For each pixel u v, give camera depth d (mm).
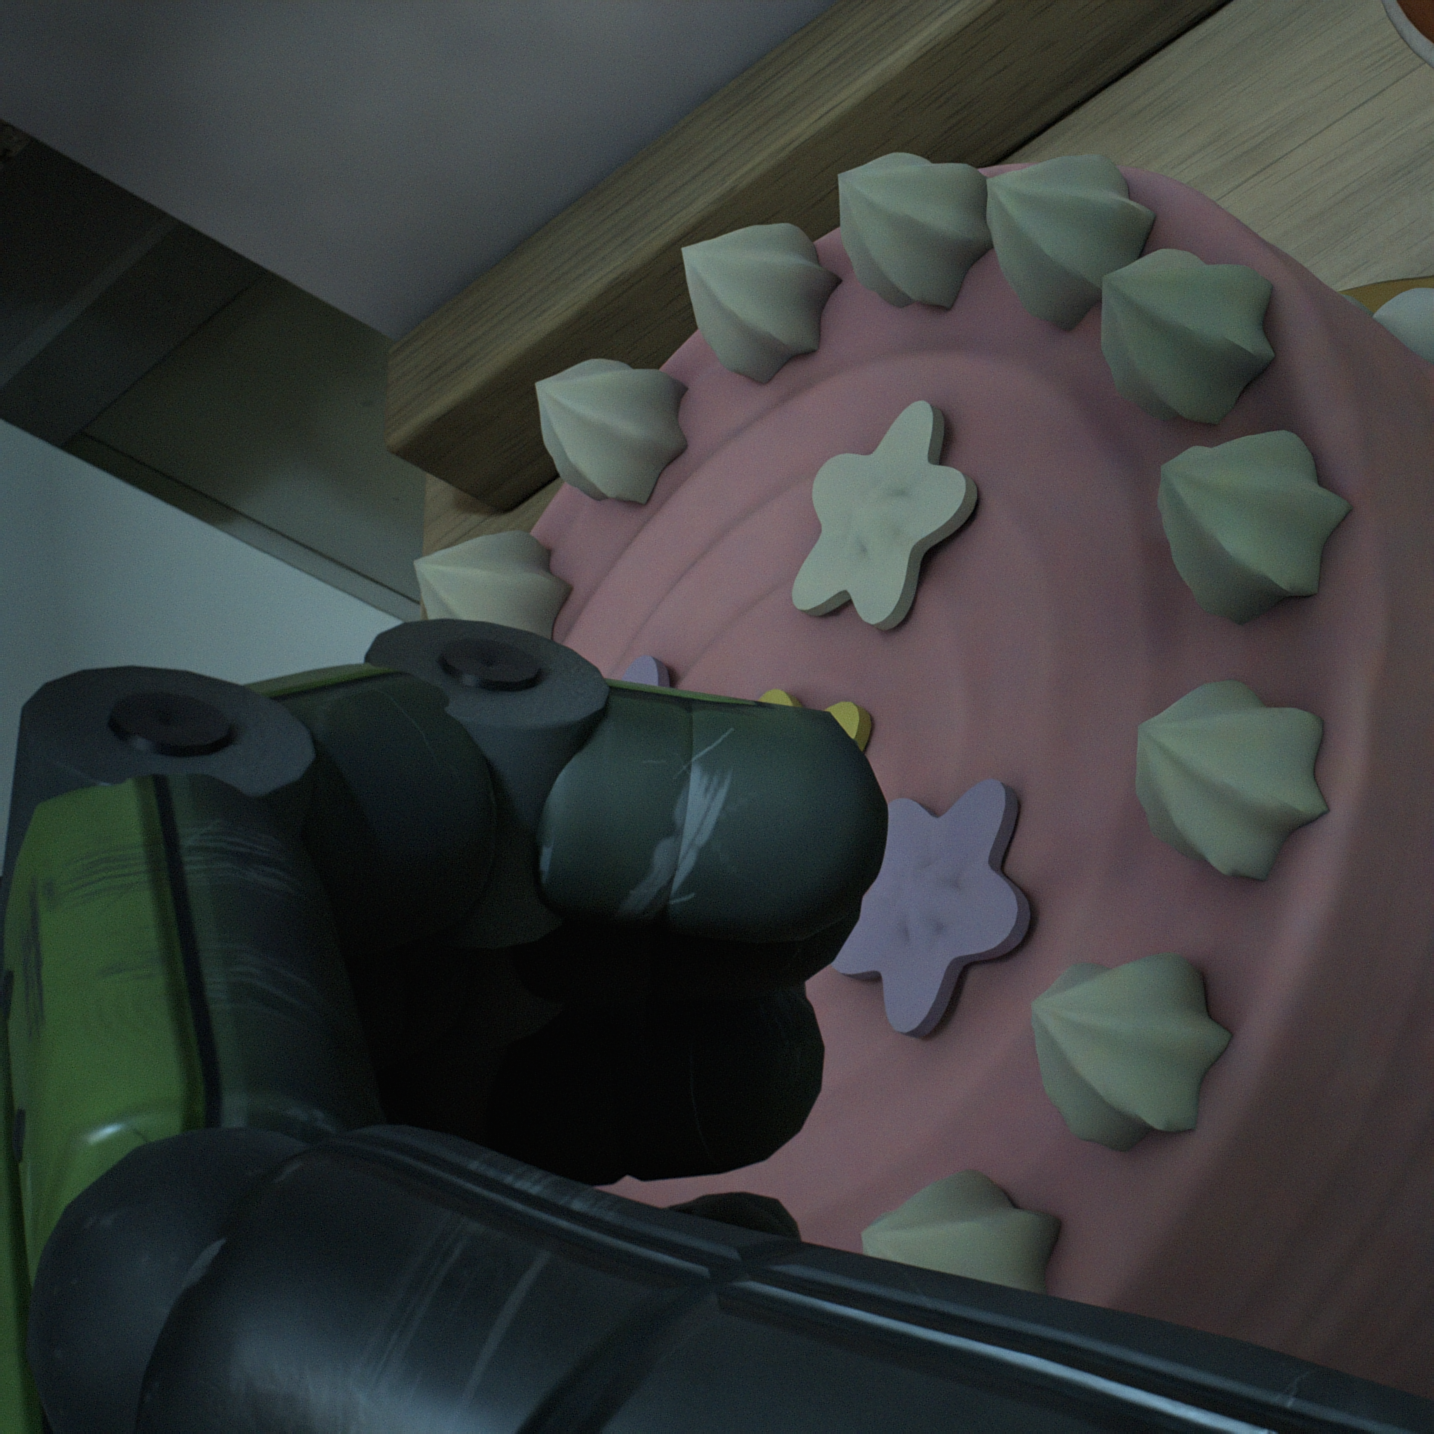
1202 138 557
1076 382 347
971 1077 311
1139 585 325
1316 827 296
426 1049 177
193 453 832
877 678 348
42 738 138
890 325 374
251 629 498
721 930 163
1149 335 323
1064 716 325
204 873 130
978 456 353
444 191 621
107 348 752
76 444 825
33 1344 110
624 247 602
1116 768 317
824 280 380
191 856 131
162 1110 115
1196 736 292
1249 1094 290
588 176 623
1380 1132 301
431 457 636
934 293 365
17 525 469
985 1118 309
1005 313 360
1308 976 292
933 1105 314
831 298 382
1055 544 338
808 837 161
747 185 587
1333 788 297
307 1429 102
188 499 849
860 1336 104
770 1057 190
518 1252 106
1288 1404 104
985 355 358
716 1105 189
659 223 597
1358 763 298
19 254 775
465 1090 185
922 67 570
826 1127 324
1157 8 566
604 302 607
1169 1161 290
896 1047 321
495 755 155
